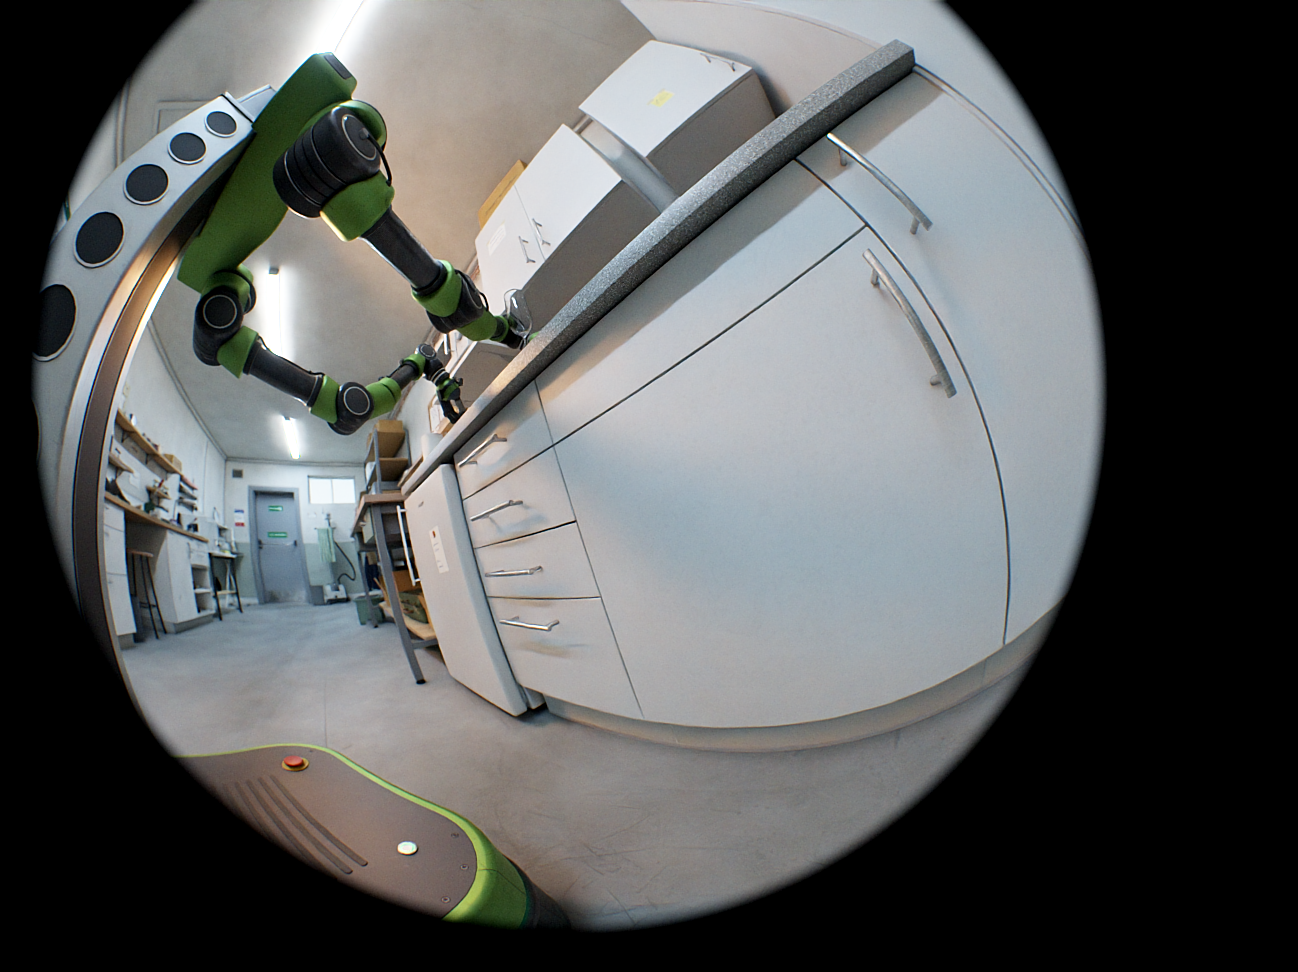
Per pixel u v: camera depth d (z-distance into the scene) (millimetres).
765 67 431
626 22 852
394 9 496
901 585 148
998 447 83
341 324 2248
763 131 259
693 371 382
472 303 558
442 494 833
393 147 1233
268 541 3208
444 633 855
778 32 255
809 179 255
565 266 1107
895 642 124
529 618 578
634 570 411
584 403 517
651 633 370
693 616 330
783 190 284
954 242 119
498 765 338
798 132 229
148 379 918
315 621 1898
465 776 286
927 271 157
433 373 887
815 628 210
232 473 3076
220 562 2071
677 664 326
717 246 360
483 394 688
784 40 268
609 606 433
